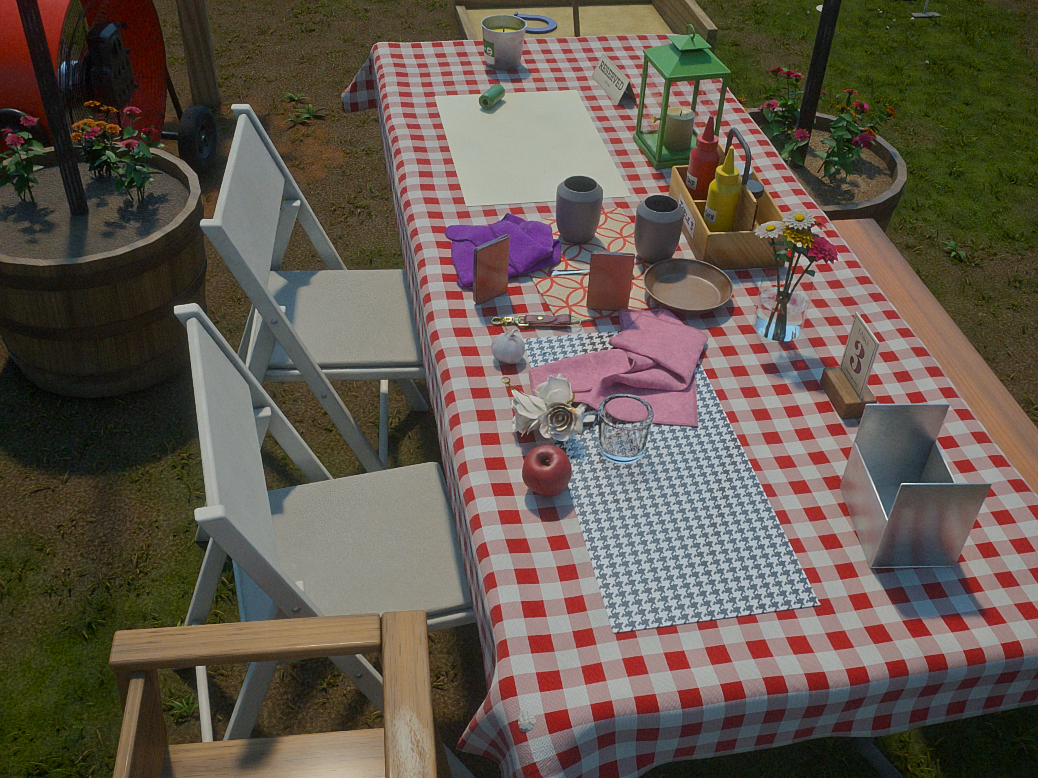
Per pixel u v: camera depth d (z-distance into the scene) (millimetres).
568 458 1423
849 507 1437
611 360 1647
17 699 2009
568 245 1900
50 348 2530
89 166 2653
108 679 2051
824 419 1582
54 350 2534
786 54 4457
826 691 1231
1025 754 2016
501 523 1392
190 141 3369
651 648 1258
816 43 2685
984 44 4640
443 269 1826
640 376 1594
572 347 1682
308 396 2697
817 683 1230
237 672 2076
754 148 2211
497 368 1637
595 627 1278
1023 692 1329
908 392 1638
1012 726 2061
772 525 1413
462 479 1460
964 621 1306
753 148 2212
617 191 2057
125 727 1196
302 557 1715
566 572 1340
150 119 3340
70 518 2348
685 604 1308
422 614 1308
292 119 3781
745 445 1532
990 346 2984
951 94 4233
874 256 2469
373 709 2028
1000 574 1369
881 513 1329
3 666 2062
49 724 1973
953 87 4285
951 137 3948
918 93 4226
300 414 2645
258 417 1744
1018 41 4684
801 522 1423
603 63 2410
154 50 3287
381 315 2211
